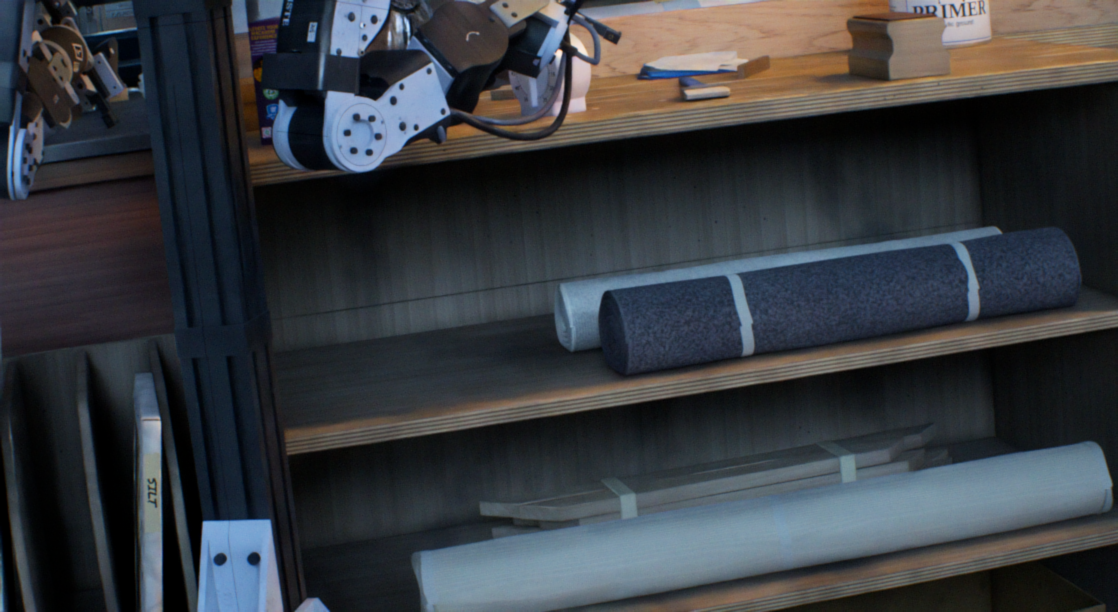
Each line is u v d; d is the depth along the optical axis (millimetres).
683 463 2673
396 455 2590
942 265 2264
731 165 2621
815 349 2246
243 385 1704
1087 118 2364
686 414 2663
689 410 2663
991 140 2642
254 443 1713
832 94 2141
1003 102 2588
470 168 2550
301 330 2539
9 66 1640
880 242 2681
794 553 2285
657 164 2600
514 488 2630
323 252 2528
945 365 2730
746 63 2380
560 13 1733
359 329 2554
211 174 1682
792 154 2636
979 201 2702
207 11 1650
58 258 2565
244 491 1724
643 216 2607
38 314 2571
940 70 2192
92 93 1980
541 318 2574
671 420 2660
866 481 2341
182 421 2525
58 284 2570
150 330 2605
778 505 2301
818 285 2231
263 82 1625
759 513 2291
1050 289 2286
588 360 2310
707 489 2503
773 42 2661
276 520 1745
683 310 2197
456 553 2245
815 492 2323
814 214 2656
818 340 2244
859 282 2239
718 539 2267
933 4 2503
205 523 1737
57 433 2494
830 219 2661
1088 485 2344
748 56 2657
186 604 2372
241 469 1721
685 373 2198
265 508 1723
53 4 1945
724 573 2275
